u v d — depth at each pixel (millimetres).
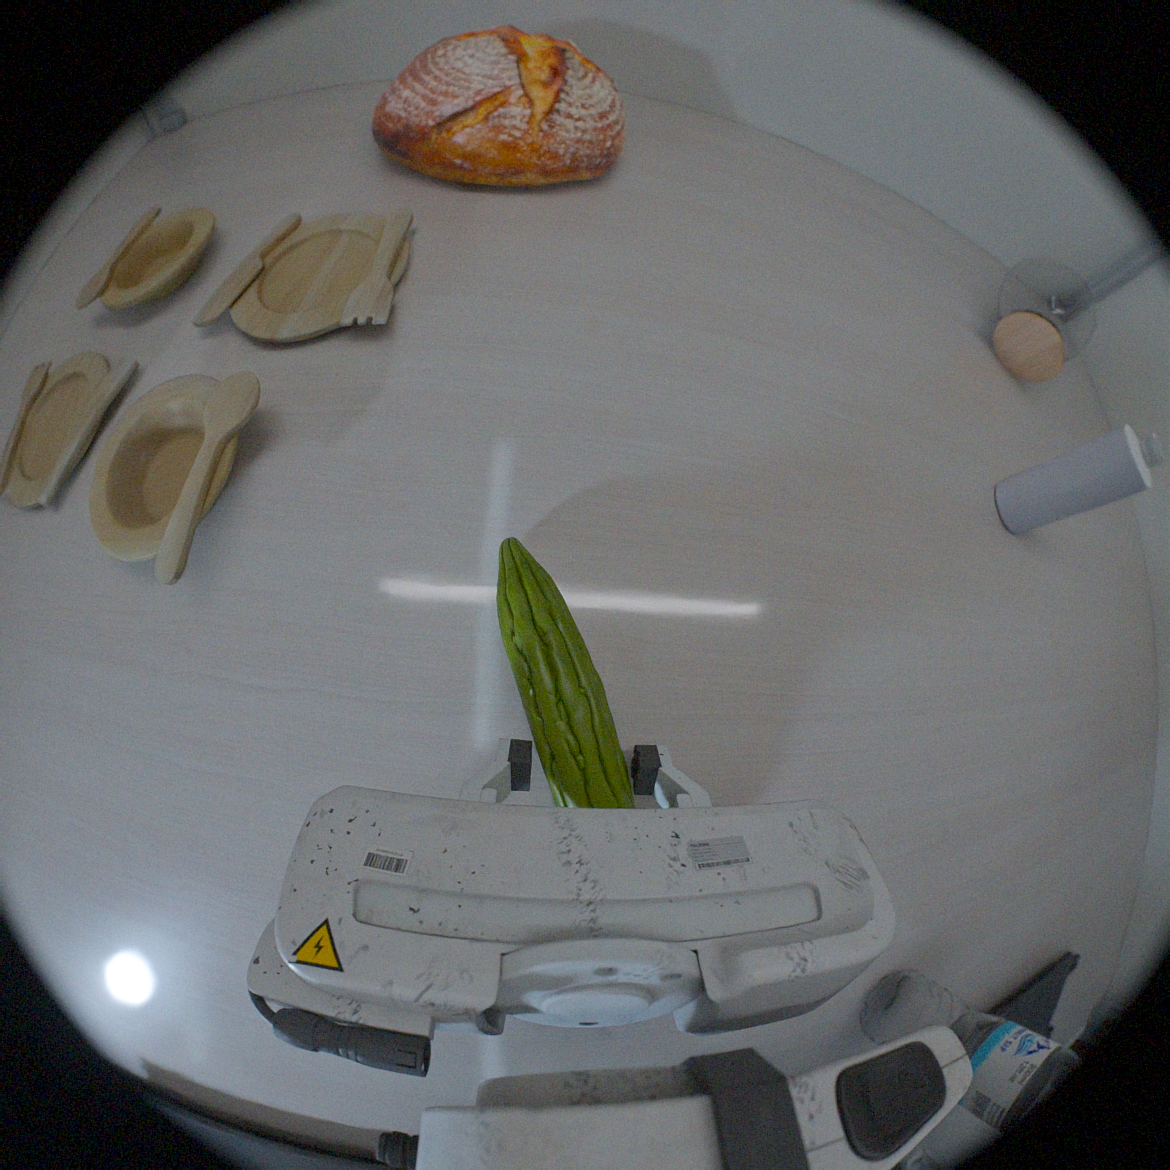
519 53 175
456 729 207
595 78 206
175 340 207
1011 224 375
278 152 249
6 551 157
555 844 133
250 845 175
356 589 209
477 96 192
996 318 389
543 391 244
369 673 204
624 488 242
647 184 301
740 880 123
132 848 156
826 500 267
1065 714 293
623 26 251
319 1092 146
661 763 186
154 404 172
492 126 211
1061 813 276
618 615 230
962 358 341
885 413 294
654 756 190
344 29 207
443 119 202
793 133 367
